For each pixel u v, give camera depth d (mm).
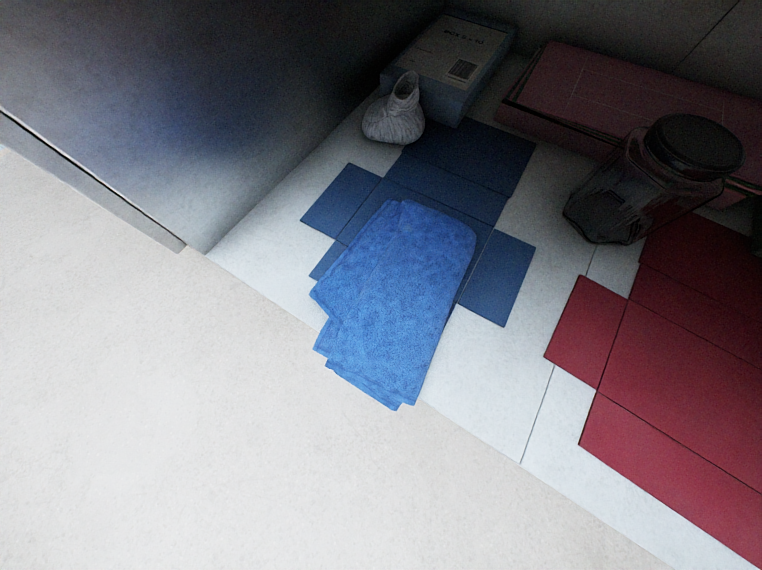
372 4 344
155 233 274
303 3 264
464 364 272
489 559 310
